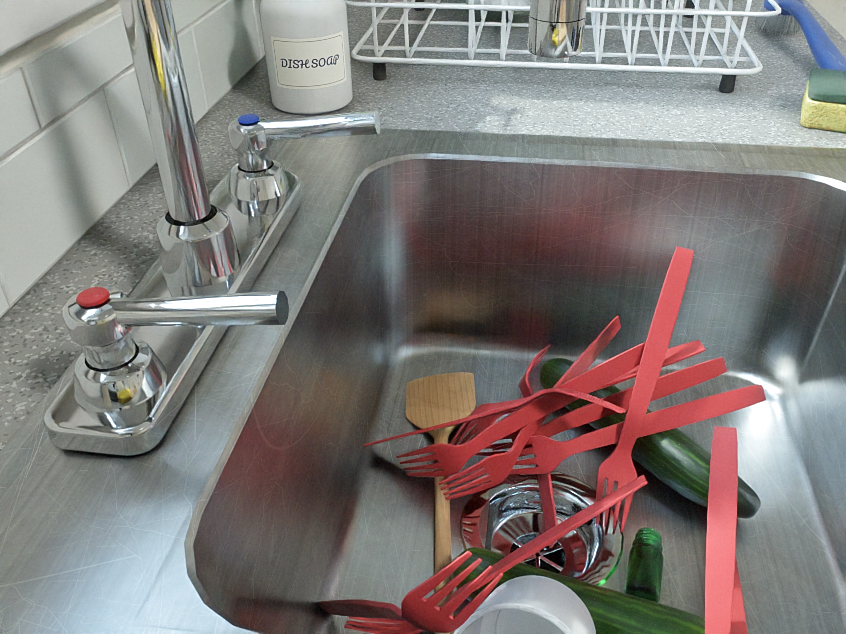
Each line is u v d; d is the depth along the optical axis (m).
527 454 0.556
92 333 0.324
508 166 0.598
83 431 0.334
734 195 0.585
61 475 0.333
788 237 0.593
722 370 0.576
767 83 0.730
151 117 0.377
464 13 0.946
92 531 0.309
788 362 0.623
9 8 0.411
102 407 0.341
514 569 0.460
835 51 0.738
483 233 0.632
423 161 0.605
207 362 0.395
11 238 0.437
